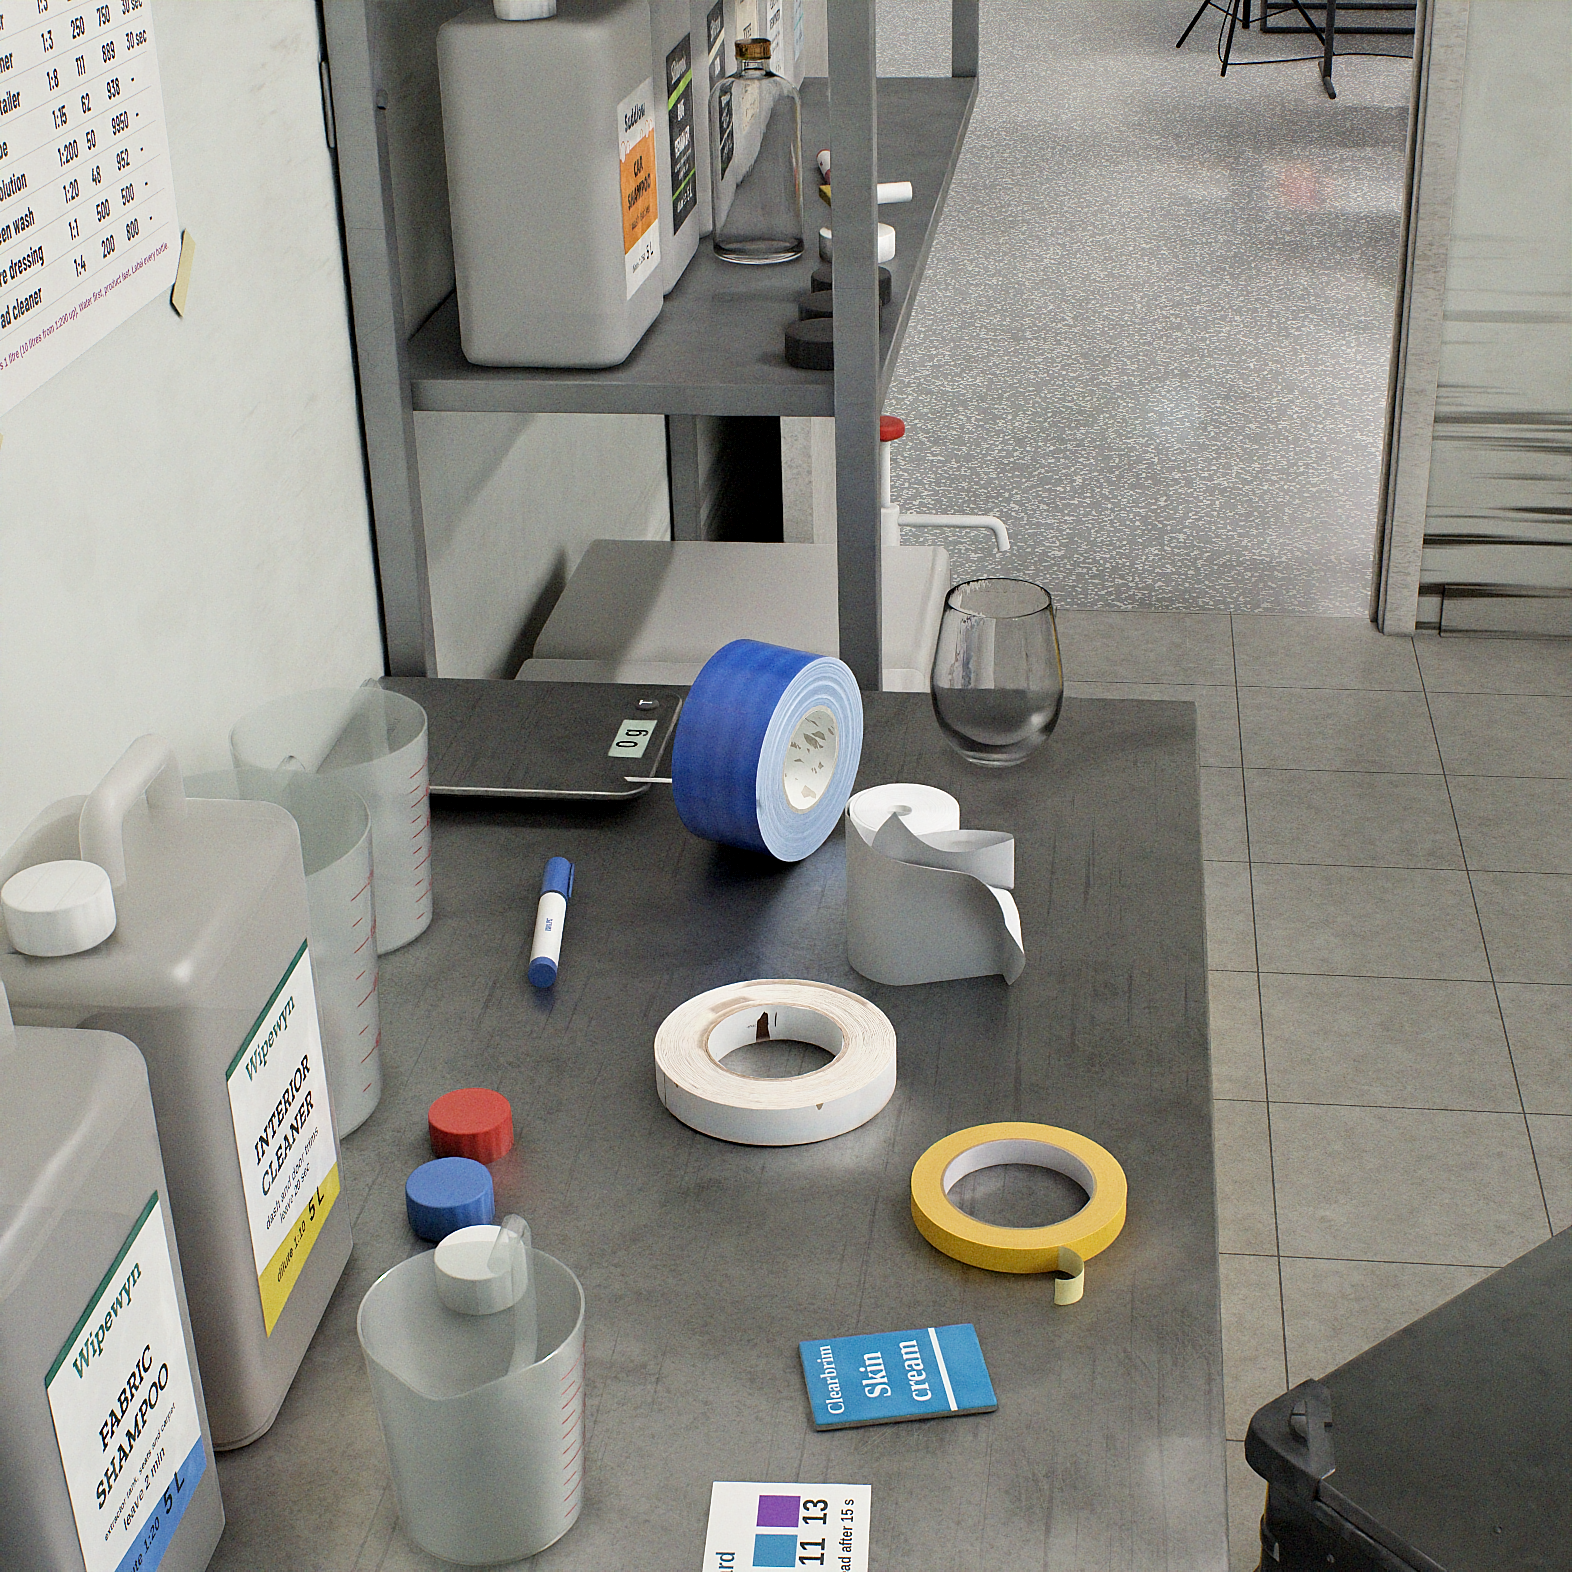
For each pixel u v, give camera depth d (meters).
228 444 1.563
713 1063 1.359
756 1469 1.104
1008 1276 1.223
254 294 1.599
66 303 1.307
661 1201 1.286
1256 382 5.434
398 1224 1.274
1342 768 3.728
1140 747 1.753
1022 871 1.595
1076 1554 1.051
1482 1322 2.029
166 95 1.437
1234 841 3.529
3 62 1.219
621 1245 1.254
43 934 1.012
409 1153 1.331
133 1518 0.964
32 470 1.279
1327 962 3.224
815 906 1.561
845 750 1.634
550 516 2.470
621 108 1.791
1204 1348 1.170
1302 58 8.798
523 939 1.533
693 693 1.568
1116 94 8.310
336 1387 1.160
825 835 1.635
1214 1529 1.062
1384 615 4.166
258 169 1.597
